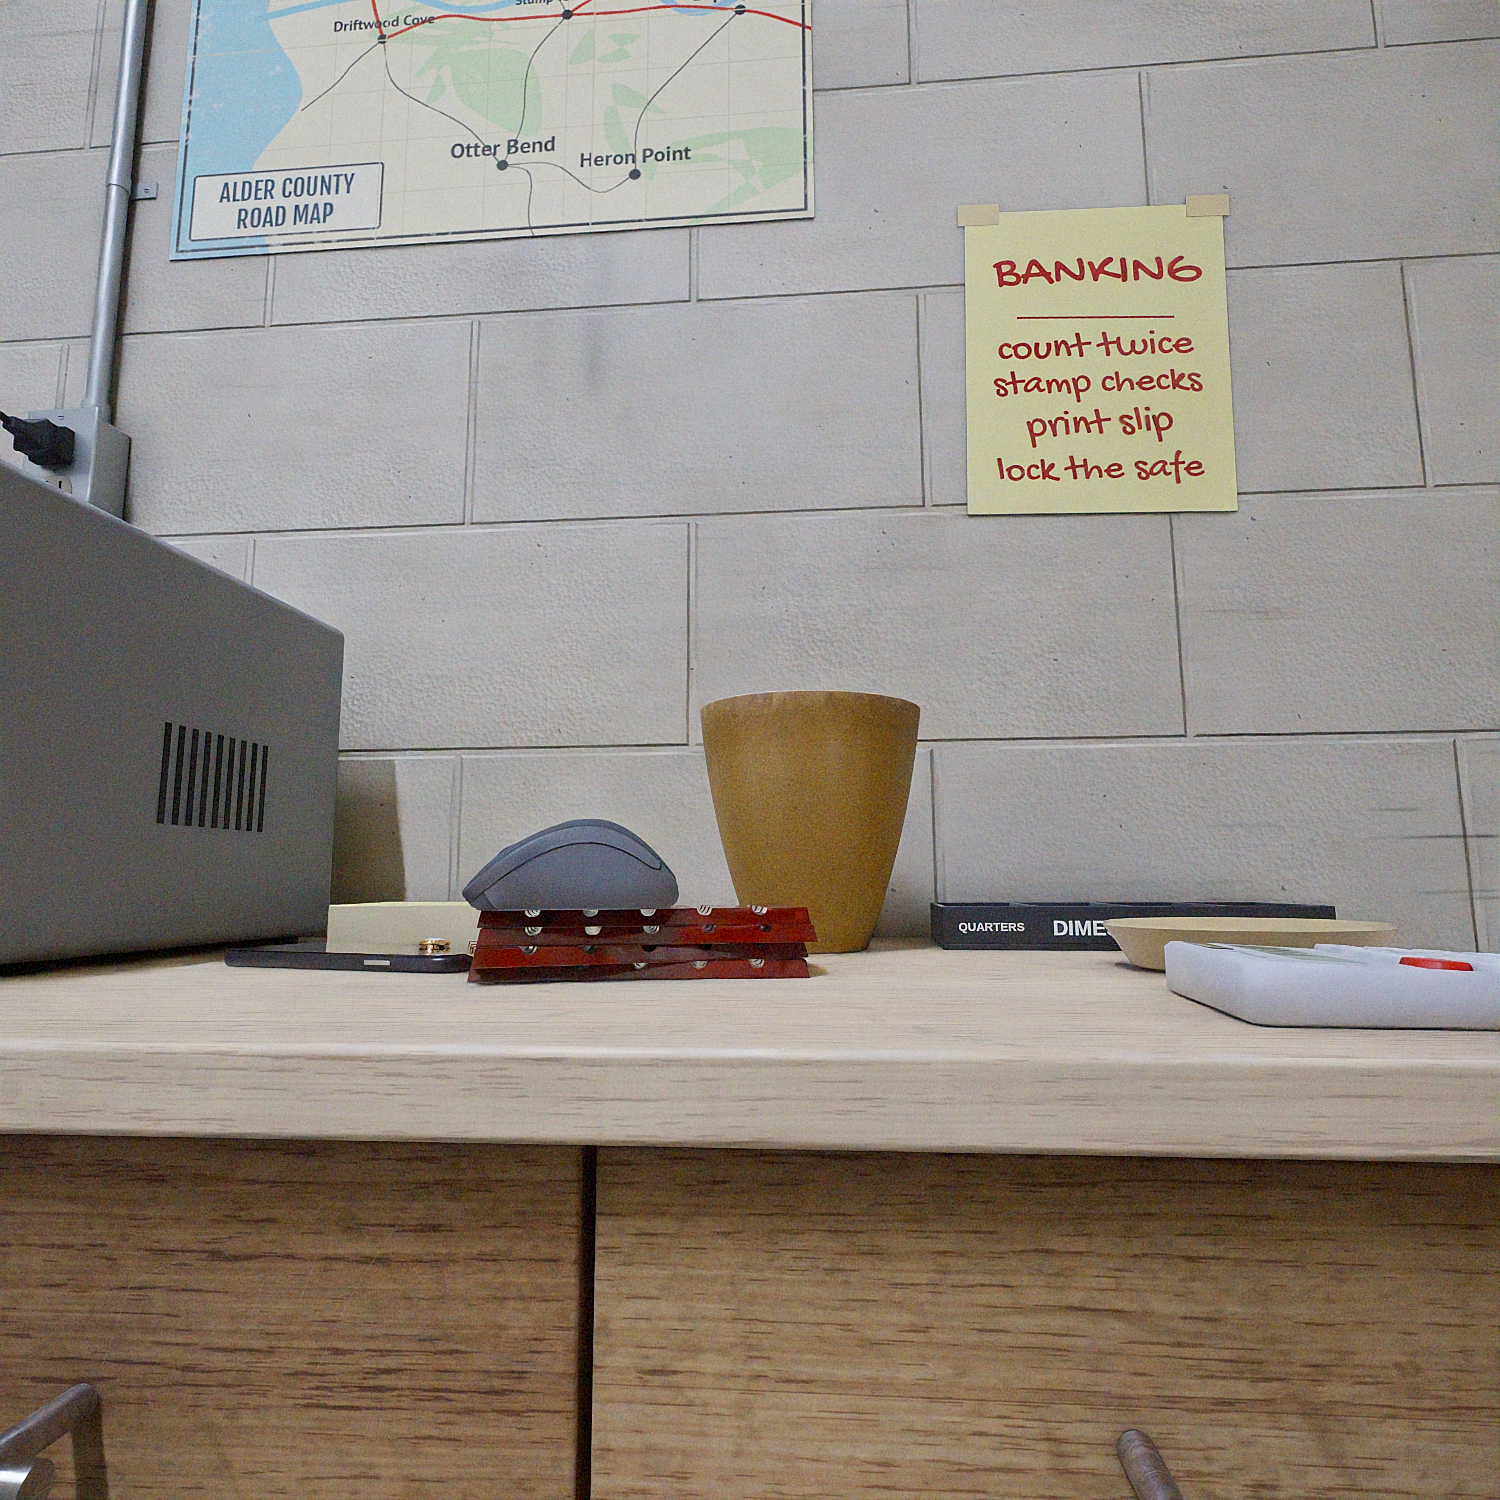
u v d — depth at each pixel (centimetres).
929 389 81.8
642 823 78.7
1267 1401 24.0
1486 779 73.2
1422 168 80.6
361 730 82.0
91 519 50.4
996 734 77.1
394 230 88.5
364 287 88.2
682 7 89.1
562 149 88.1
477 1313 26.1
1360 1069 23.6
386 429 85.9
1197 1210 24.8
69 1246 27.3
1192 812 74.8
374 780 81.3
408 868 79.9
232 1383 26.4
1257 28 83.8
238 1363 26.5
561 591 82.2
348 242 88.7
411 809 80.6
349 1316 26.4
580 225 86.8
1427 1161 23.2
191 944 58.1
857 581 79.9
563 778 79.8
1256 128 82.5
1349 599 76.1
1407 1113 23.3
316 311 88.3
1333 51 82.8
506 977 42.6
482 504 84.0
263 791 65.0
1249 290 80.5
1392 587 75.9
